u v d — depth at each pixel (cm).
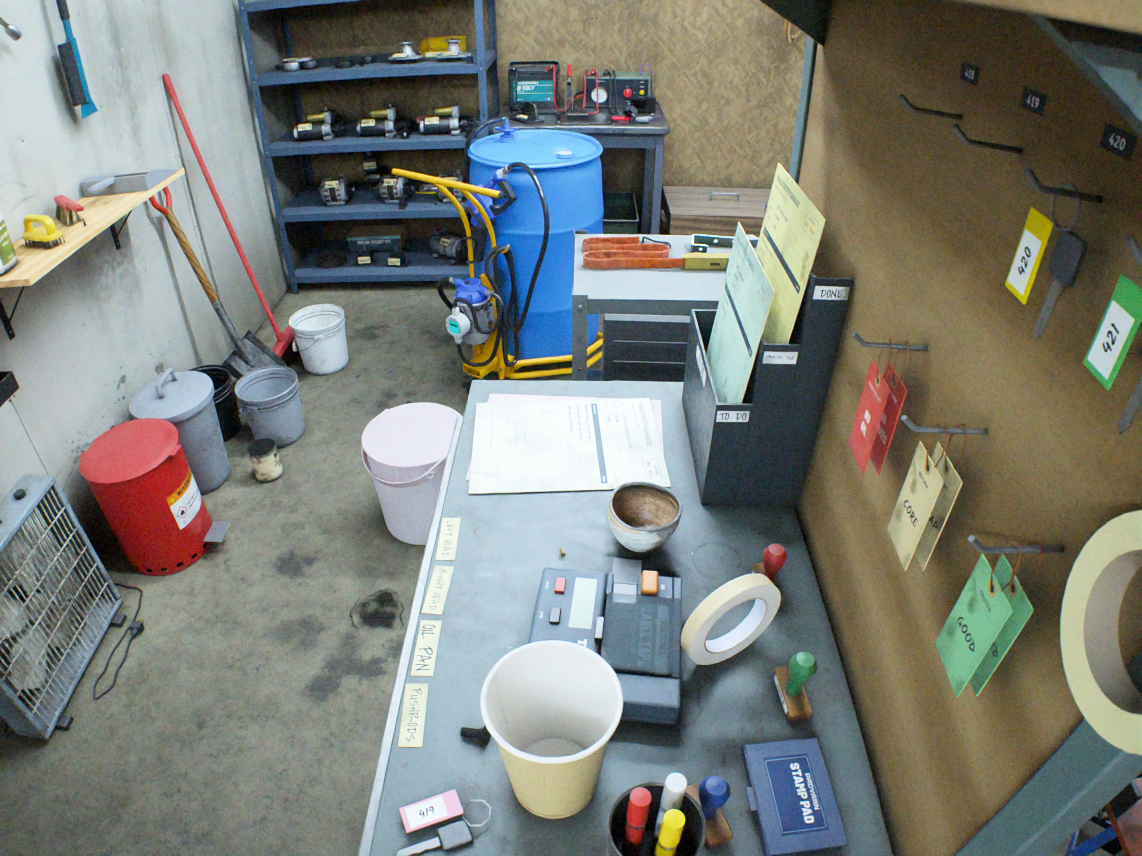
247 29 285.6
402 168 374.5
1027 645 41.8
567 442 106.0
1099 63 17.1
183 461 202.7
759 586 69.3
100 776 151.3
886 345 58.1
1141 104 17.6
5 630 147.2
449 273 357.5
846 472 77.2
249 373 258.3
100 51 196.6
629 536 83.6
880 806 60.5
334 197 343.0
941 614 54.1
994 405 47.4
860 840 57.9
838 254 79.6
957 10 48.8
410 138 321.9
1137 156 31.4
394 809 61.6
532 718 64.6
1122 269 33.4
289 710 170.9
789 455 89.8
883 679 64.5
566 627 74.3
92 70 194.1
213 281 287.1
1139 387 30.2
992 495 47.4
